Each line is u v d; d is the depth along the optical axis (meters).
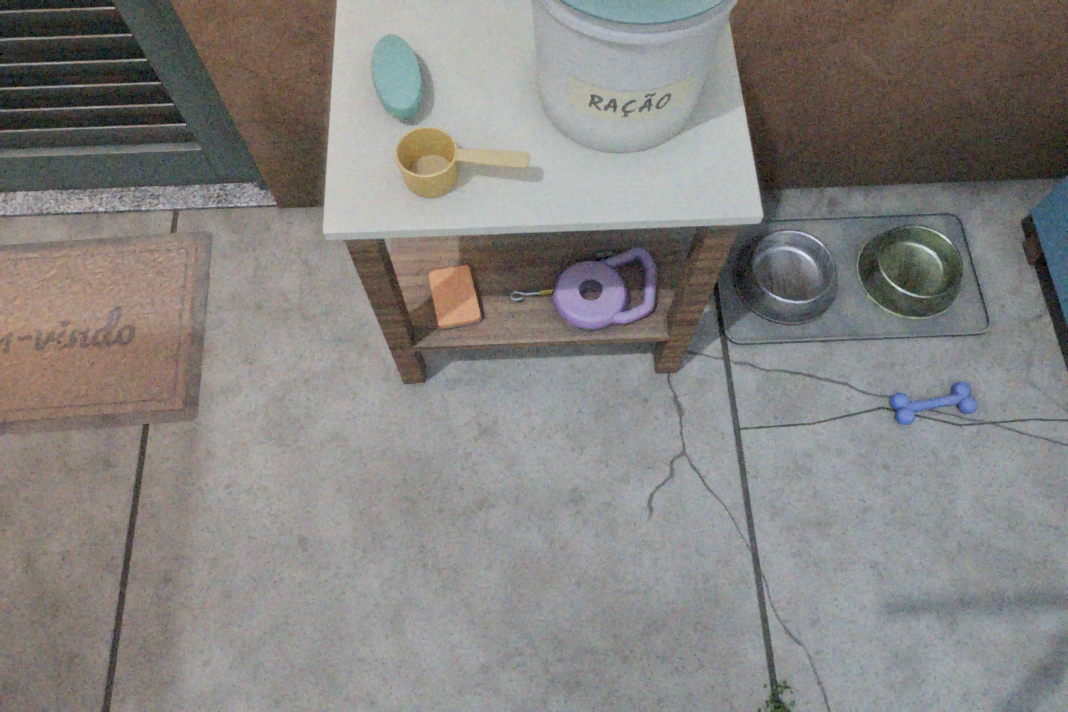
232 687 1.322
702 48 0.893
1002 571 1.388
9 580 1.388
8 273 1.602
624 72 0.891
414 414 1.498
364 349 1.547
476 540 1.411
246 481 1.452
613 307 1.355
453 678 1.326
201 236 1.635
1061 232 1.486
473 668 1.332
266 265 1.617
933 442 1.475
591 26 0.836
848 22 1.265
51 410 1.494
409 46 1.056
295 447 1.475
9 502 1.439
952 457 1.464
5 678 1.329
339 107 1.068
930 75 1.383
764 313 1.556
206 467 1.462
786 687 1.317
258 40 1.247
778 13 1.242
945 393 1.509
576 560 1.397
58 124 1.523
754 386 1.516
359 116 1.063
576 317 1.350
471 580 1.385
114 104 1.479
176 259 1.611
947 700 1.312
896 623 1.357
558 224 1.002
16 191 1.679
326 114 1.409
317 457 1.468
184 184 1.678
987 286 1.593
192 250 1.620
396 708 1.310
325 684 1.324
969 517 1.423
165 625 1.359
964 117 1.490
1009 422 1.489
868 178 1.657
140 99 1.470
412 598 1.374
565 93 0.967
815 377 1.522
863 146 1.558
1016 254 1.620
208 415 1.499
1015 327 1.560
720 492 1.441
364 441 1.479
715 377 1.523
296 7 1.192
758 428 1.491
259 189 1.675
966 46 1.323
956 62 1.357
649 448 1.472
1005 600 1.370
